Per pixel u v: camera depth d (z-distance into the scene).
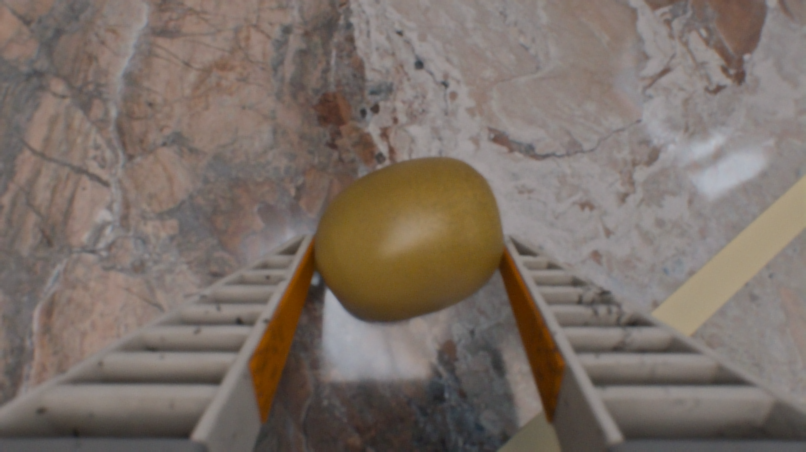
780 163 0.159
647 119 0.159
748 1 0.175
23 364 0.123
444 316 0.136
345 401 0.128
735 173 0.156
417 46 0.158
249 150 0.143
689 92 0.163
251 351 0.074
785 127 0.163
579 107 0.157
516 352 0.135
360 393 0.129
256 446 0.123
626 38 0.166
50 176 0.136
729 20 0.172
